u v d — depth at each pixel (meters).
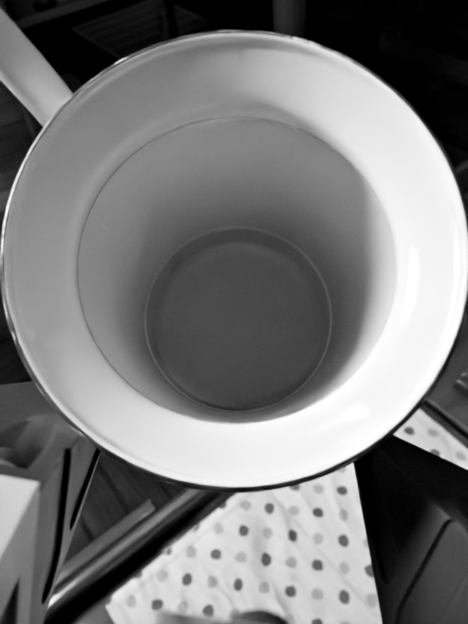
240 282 0.200
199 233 0.177
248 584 0.432
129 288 0.145
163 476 0.079
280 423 0.086
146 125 0.094
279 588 0.428
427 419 0.515
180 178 0.127
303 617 0.414
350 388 0.086
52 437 0.079
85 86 0.088
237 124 0.111
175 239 0.167
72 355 0.086
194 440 0.084
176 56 0.091
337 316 0.161
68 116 0.088
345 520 0.459
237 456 0.082
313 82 0.091
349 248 0.130
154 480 1.392
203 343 0.197
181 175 0.126
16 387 0.098
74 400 0.083
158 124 0.096
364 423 0.082
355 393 0.085
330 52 0.088
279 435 0.084
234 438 0.085
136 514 0.492
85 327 0.090
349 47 2.939
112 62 3.036
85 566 0.467
